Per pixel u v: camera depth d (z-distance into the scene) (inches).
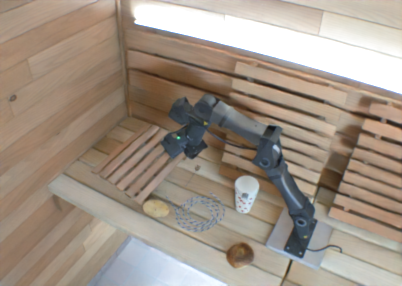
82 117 59.08
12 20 40.80
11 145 47.01
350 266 45.45
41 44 46.18
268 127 42.52
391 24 38.83
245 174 56.42
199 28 52.49
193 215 52.22
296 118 47.27
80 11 50.55
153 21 55.86
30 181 52.43
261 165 42.71
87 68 56.23
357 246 47.99
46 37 46.54
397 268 44.99
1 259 51.26
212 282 82.54
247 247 46.84
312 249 46.91
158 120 68.43
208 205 53.80
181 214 52.30
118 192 55.32
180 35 54.88
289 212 46.00
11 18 40.58
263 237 49.31
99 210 52.32
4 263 52.08
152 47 57.00
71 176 57.94
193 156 50.45
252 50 49.42
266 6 45.48
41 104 49.77
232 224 51.06
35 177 53.18
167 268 85.18
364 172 46.62
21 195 51.51
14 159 48.23
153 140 61.26
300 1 42.87
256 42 49.21
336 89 45.47
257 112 54.02
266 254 47.09
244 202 50.49
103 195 54.72
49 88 50.20
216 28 51.08
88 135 62.10
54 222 60.69
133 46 58.88
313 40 44.90
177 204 53.89
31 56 45.44
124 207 52.98
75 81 54.71
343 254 47.01
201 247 47.85
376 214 48.50
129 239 90.07
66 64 51.72
